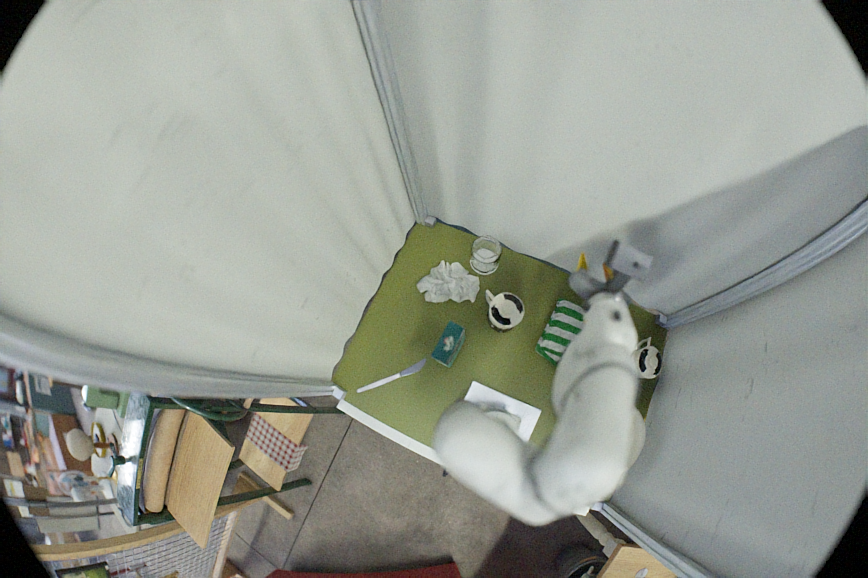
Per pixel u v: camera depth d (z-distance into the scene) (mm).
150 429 487
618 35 211
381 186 623
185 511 501
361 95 431
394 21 329
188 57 150
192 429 599
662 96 248
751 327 353
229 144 259
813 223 172
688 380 522
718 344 454
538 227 687
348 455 1378
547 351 705
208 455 571
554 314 743
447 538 1168
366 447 1388
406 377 756
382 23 320
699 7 109
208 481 543
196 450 577
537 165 499
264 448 1146
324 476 1341
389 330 805
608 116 331
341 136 439
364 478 1327
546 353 720
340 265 617
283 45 242
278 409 990
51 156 64
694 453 382
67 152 80
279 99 290
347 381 767
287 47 249
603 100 311
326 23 274
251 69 229
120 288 183
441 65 387
